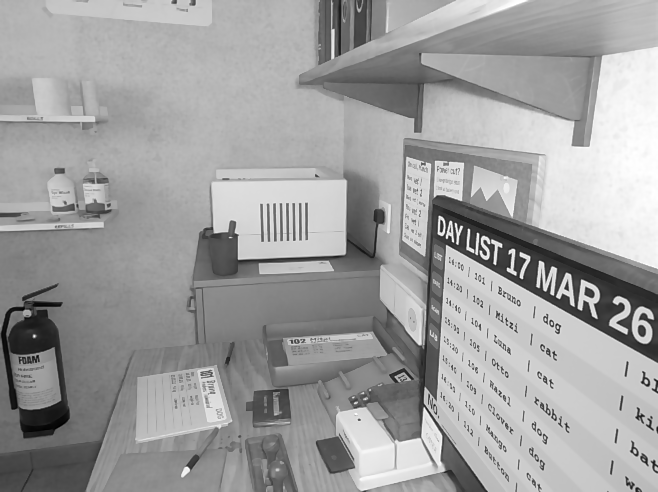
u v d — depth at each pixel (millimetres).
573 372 404
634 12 364
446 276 622
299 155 1896
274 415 970
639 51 577
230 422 976
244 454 885
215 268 1337
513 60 613
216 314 1331
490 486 543
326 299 1388
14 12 1602
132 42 1689
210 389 1076
